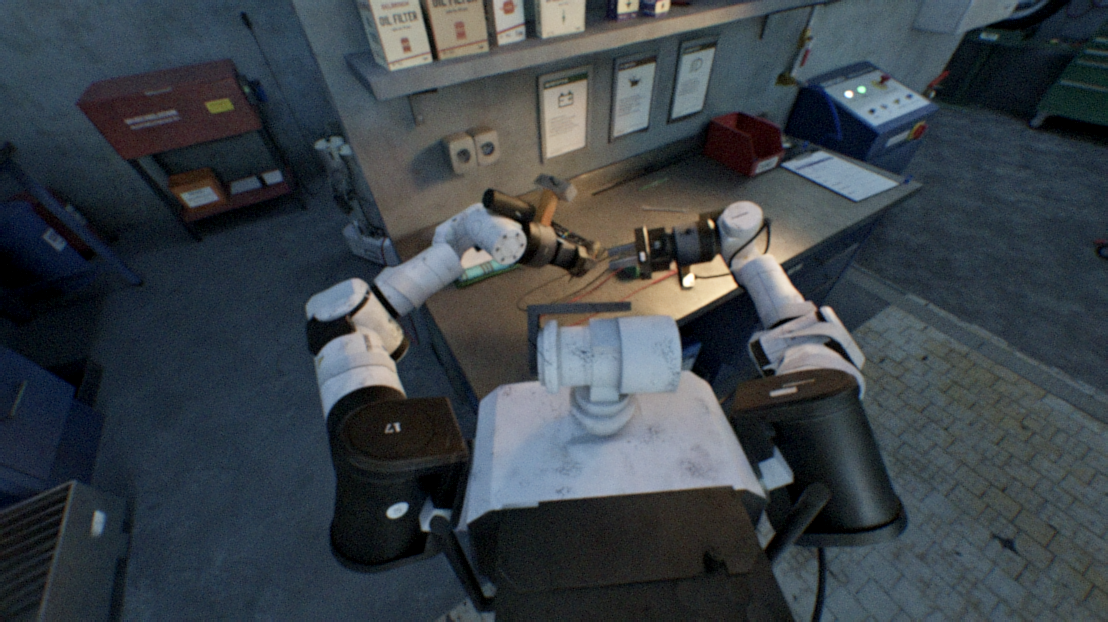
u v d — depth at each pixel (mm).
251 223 2992
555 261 750
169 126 2388
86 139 2668
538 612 259
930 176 2989
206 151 3034
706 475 326
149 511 1543
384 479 329
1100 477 1460
